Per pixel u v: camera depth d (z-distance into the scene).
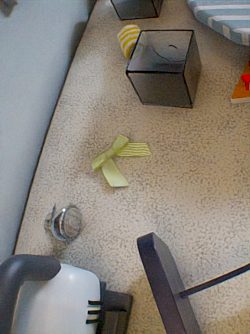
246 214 0.340
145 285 0.345
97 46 0.534
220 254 0.332
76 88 0.506
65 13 0.526
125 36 0.469
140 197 0.392
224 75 0.424
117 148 0.421
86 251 0.385
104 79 0.494
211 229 0.347
